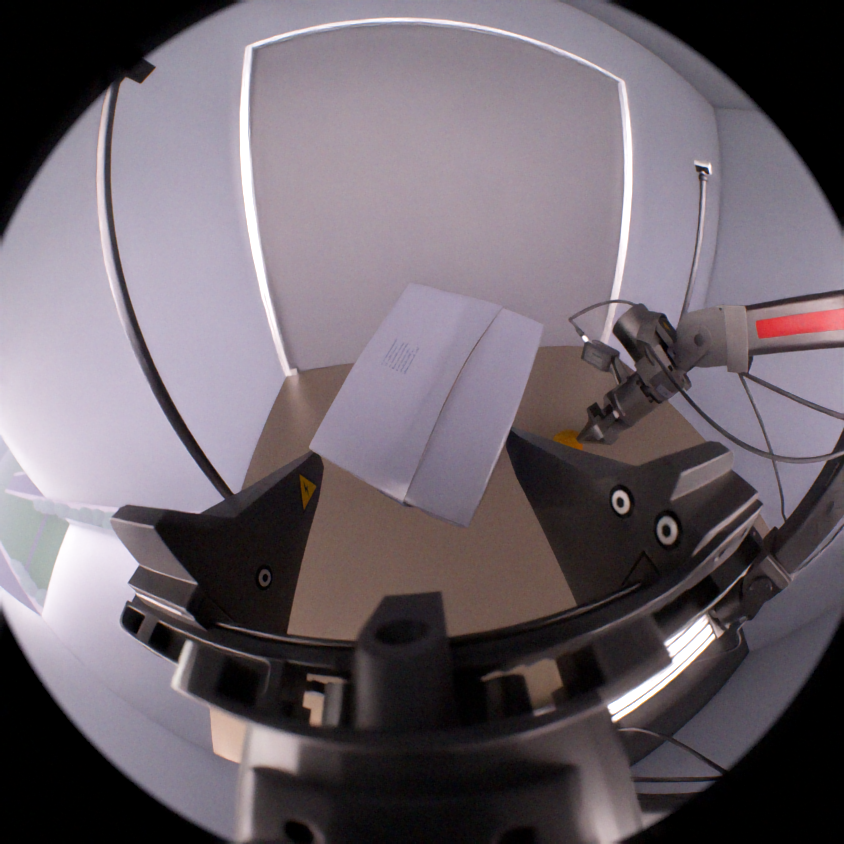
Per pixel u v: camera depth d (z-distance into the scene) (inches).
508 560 12.62
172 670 29.22
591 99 10.07
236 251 21.19
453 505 3.52
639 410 10.82
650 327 8.90
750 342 4.48
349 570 12.49
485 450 3.72
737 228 15.66
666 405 22.05
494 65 8.74
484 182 18.75
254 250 18.85
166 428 33.19
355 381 4.24
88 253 10.91
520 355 4.12
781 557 2.97
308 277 22.63
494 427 3.81
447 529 14.31
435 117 13.68
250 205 15.83
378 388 4.23
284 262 21.05
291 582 2.97
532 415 21.46
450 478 3.66
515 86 10.63
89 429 27.63
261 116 10.01
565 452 3.02
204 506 47.52
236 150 13.23
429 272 24.50
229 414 34.40
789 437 15.32
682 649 5.79
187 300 22.68
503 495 15.81
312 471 4.00
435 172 17.79
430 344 4.44
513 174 18.16
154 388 7.57
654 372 9.35
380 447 3.93
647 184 18.66
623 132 12.37
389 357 4.36
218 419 34.51
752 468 24.30
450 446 3.84
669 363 8.57
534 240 23.09
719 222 19.14
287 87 8.38
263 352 29.82
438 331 4.49
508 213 21.04
